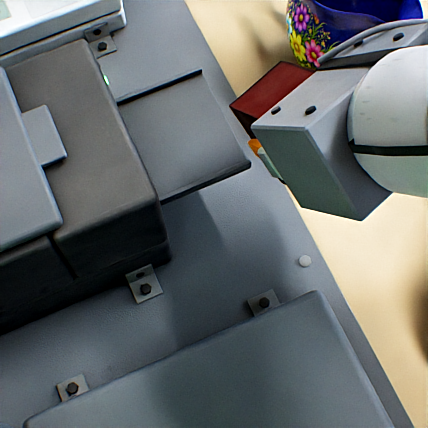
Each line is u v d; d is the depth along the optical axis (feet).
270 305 1.845
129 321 1.846
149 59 2.163
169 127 1.835
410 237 1.925
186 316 1.847
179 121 1.841
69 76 1.659
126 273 1.827
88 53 1.685
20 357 1.817
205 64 2.150
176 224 1.949
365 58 1.266
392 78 1.089
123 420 1.640
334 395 1.648
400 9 1.802
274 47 2.179
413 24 1.322
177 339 1.824
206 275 1.889
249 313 1.845
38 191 1.504
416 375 1.780
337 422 1.624
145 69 2.150
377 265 1.896
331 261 1.905
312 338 1.702
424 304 1.851
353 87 1.205
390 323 1.834
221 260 1.904
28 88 1.649
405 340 1.815
